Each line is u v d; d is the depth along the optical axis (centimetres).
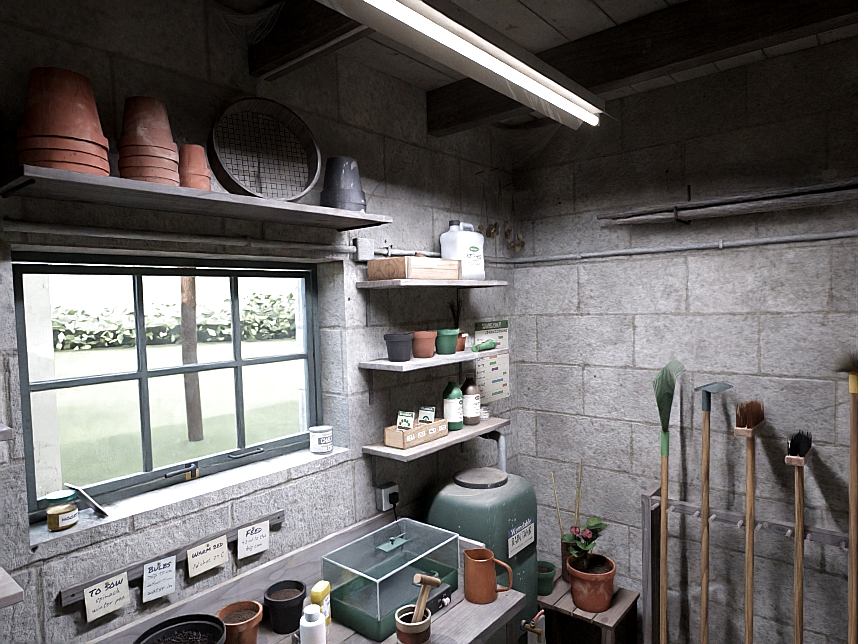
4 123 124.3
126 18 144.0
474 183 264.9
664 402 227.5
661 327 246.5
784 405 218.0
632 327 254.8
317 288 211.6
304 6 152.8
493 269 278.2
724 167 226.9
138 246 146.7
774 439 220.9
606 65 186.8
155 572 148.7
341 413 207.1
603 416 266.1
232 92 167.3
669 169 240.6
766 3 156.6
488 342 239.7
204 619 151.3
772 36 156.5
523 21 180.0
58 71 117.0
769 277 218.9
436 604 175.3
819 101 205.6
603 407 265.8
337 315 205.5
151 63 148.9
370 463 213.0
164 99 151.7
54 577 132.4
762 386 222.5
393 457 197.8
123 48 143.5
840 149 202.4
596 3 170.3
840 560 209.2
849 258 202.4
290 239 183.9
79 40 135.7
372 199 212.8
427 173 238.0
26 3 127.4
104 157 124.0
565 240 273.6
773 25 155.9
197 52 158.8
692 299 237.6
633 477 258.3
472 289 264.3
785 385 217.5
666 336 245.3
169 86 152.7
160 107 133.6
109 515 145.4
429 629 151.4
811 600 215.9
